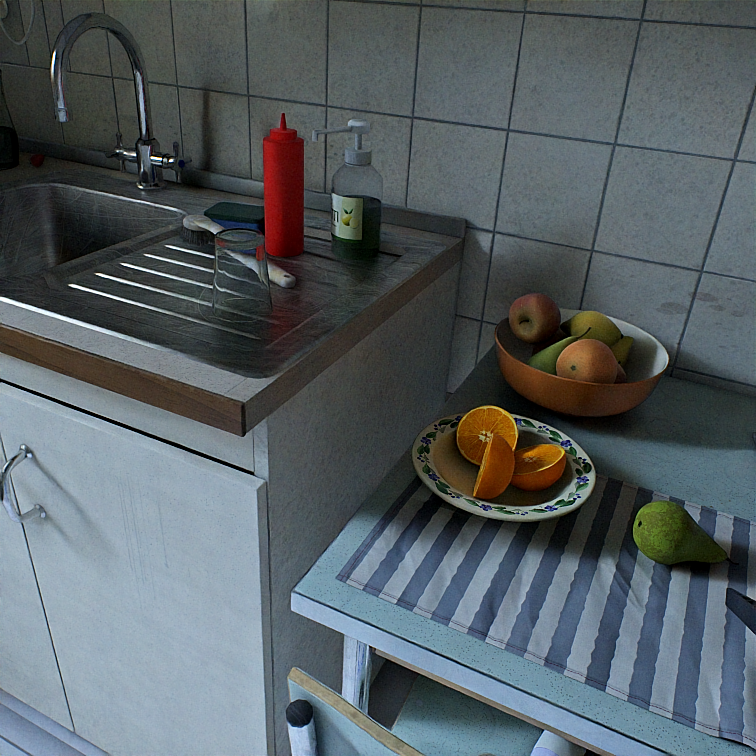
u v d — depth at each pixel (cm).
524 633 61.9
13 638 114.6
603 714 55.4
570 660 59.6
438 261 103.3
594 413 88.3
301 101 115.2
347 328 80.8
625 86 93.1
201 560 81.4
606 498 79.1
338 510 93.2
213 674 91.0
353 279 94.3
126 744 112.2
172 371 69.2
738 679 58.4
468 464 81.7
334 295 89.2
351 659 70.9
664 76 90.6
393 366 97.7
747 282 96.4
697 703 56.6
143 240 101.8
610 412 88.4
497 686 57.9
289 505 79.2
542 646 60.8
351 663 71.2
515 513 69.5
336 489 90.6
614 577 68.4
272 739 93.8
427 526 73.6
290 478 77.6
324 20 107.6
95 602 97.0
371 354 89.4
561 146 99.9
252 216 105.3
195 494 76.6
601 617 64.0
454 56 101.2
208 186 128.8
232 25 114.9
